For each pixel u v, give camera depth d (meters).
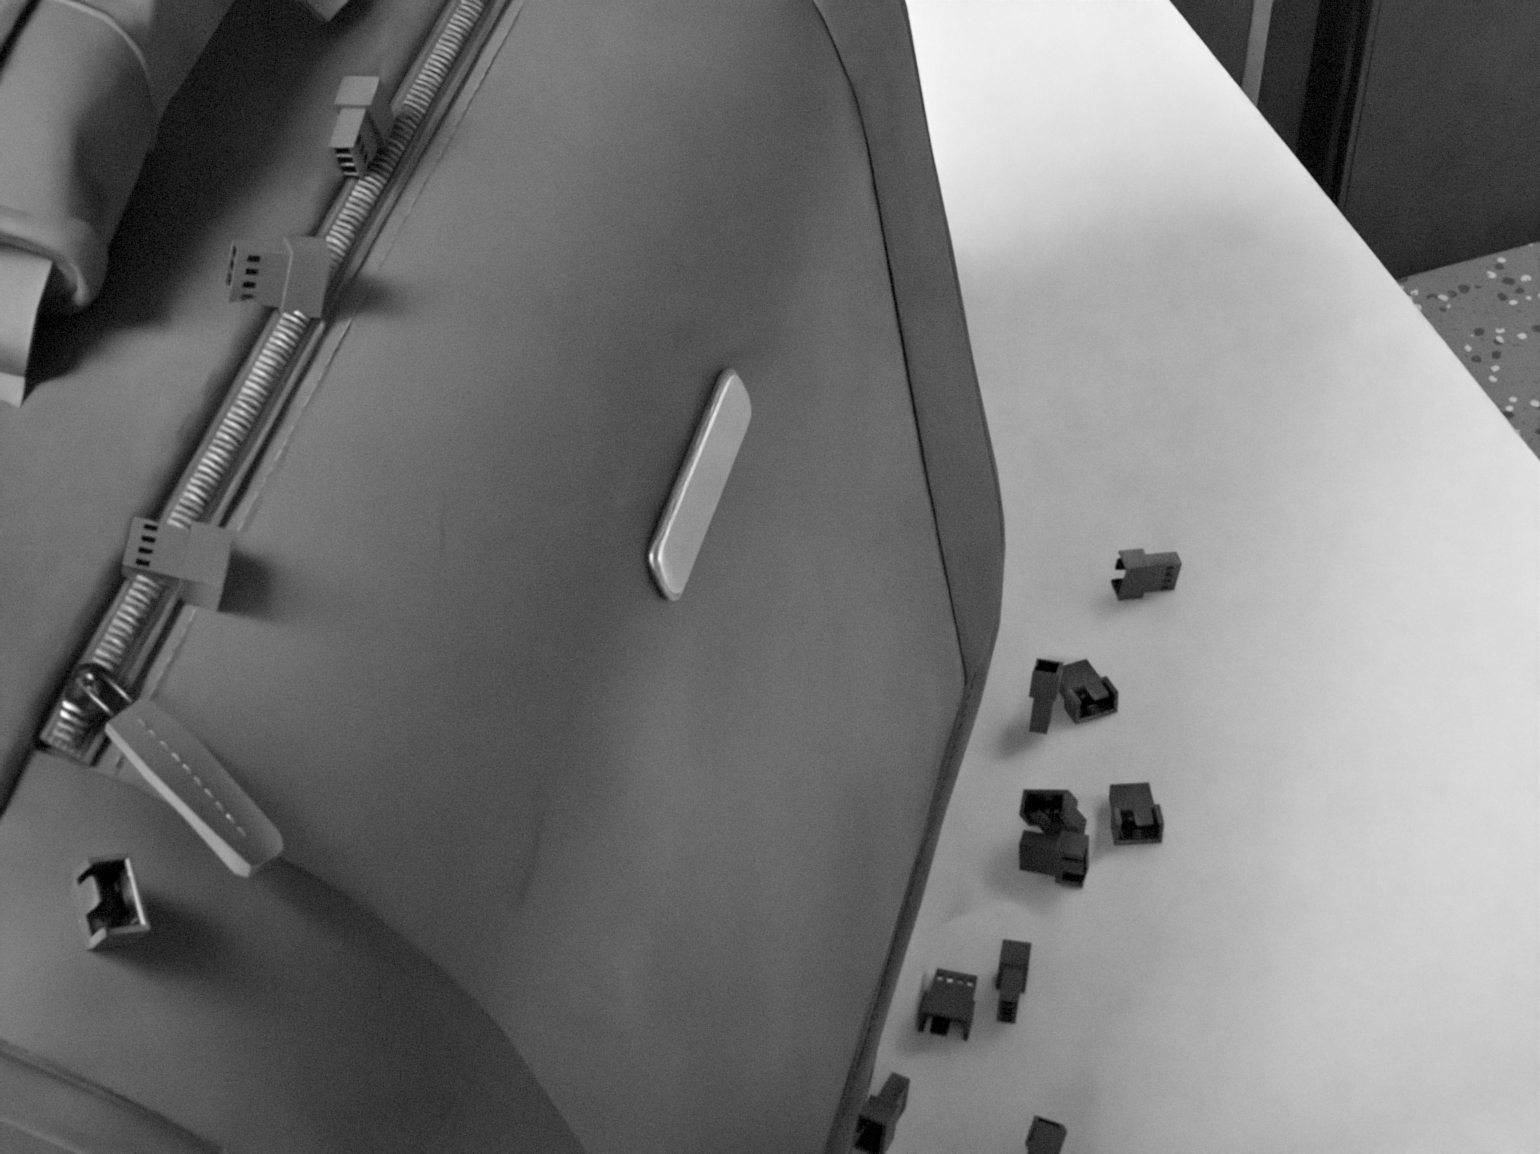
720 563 0.684
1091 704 0.919
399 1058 0.542
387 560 0.592
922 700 0.808
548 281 0.657
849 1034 0.746
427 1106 0.546
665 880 0.648
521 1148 0.575
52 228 0.581
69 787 0.527
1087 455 0.999
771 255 0.724
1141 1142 0.808
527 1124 0.578
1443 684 0.936
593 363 0.656
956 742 0.831
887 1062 0.822
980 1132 0.807
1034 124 1.120
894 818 0.782
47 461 0.571
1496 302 2.393
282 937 0.532
